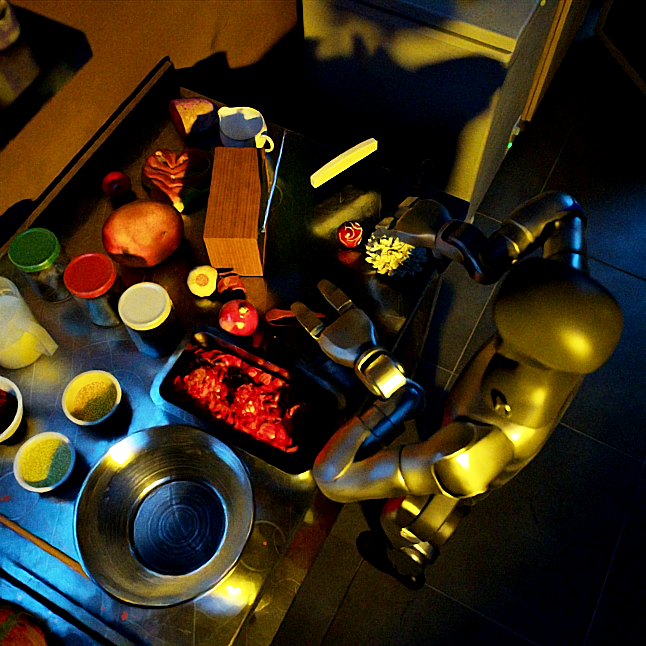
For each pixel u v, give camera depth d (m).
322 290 1.122
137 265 1.232
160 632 0.998
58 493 1.093
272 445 1.105
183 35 1.499
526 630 1.789
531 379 0.855
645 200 2.413
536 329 0.734
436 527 1.226
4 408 1.132
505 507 1.934
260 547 1.051
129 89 1.410
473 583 1.843
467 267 1.082
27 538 1.049
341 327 1.054
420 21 1.655
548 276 0.744
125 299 1.107
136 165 1.396
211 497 1.086
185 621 1.005
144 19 1.360
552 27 2.126
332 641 1.783
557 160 2.501
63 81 0.738
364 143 1.295
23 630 0.953
